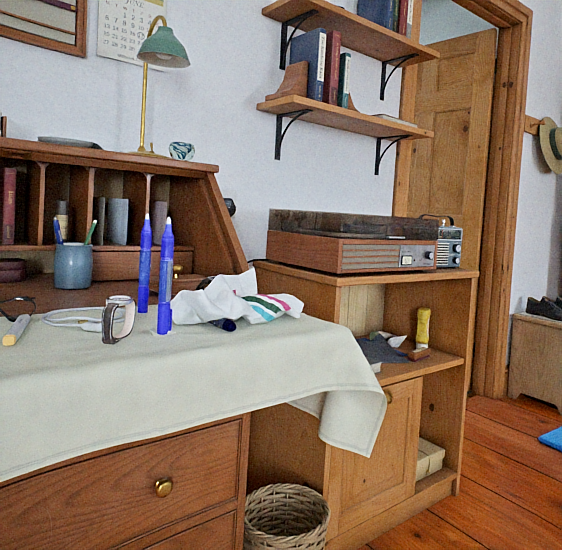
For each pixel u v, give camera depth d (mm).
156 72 1297
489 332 2622
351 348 736
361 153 1828
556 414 2453
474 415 2373
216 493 969
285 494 1228
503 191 2578
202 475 945
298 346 679
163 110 1317
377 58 1828
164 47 1058
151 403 541
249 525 1060
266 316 742
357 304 1824
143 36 1261
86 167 1018
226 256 1043
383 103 1888
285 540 1020
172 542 914
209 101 1404
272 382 652
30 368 500
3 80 1078
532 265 2816
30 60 1108
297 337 685
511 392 2646
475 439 2111
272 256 1435
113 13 1209
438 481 1591
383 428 1382
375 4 1657
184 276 997
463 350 1647
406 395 1439
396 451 1430
